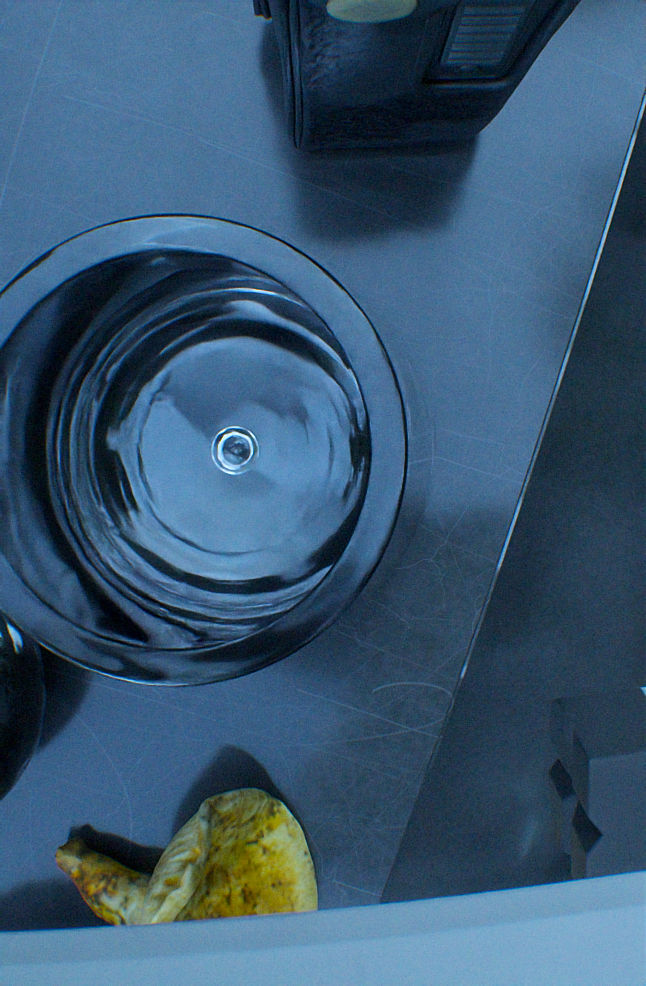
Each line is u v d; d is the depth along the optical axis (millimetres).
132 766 326
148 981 77
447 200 319
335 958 79
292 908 319
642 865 123
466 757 445
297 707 325
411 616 324
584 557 436
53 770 326
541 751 450
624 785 120
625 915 80
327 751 326
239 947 81
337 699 325
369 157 318
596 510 434
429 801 449
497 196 319
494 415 322
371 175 318
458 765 446
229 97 317
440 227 319
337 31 220
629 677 451
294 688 325
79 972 79
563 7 212
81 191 318
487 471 322
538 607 436
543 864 468
